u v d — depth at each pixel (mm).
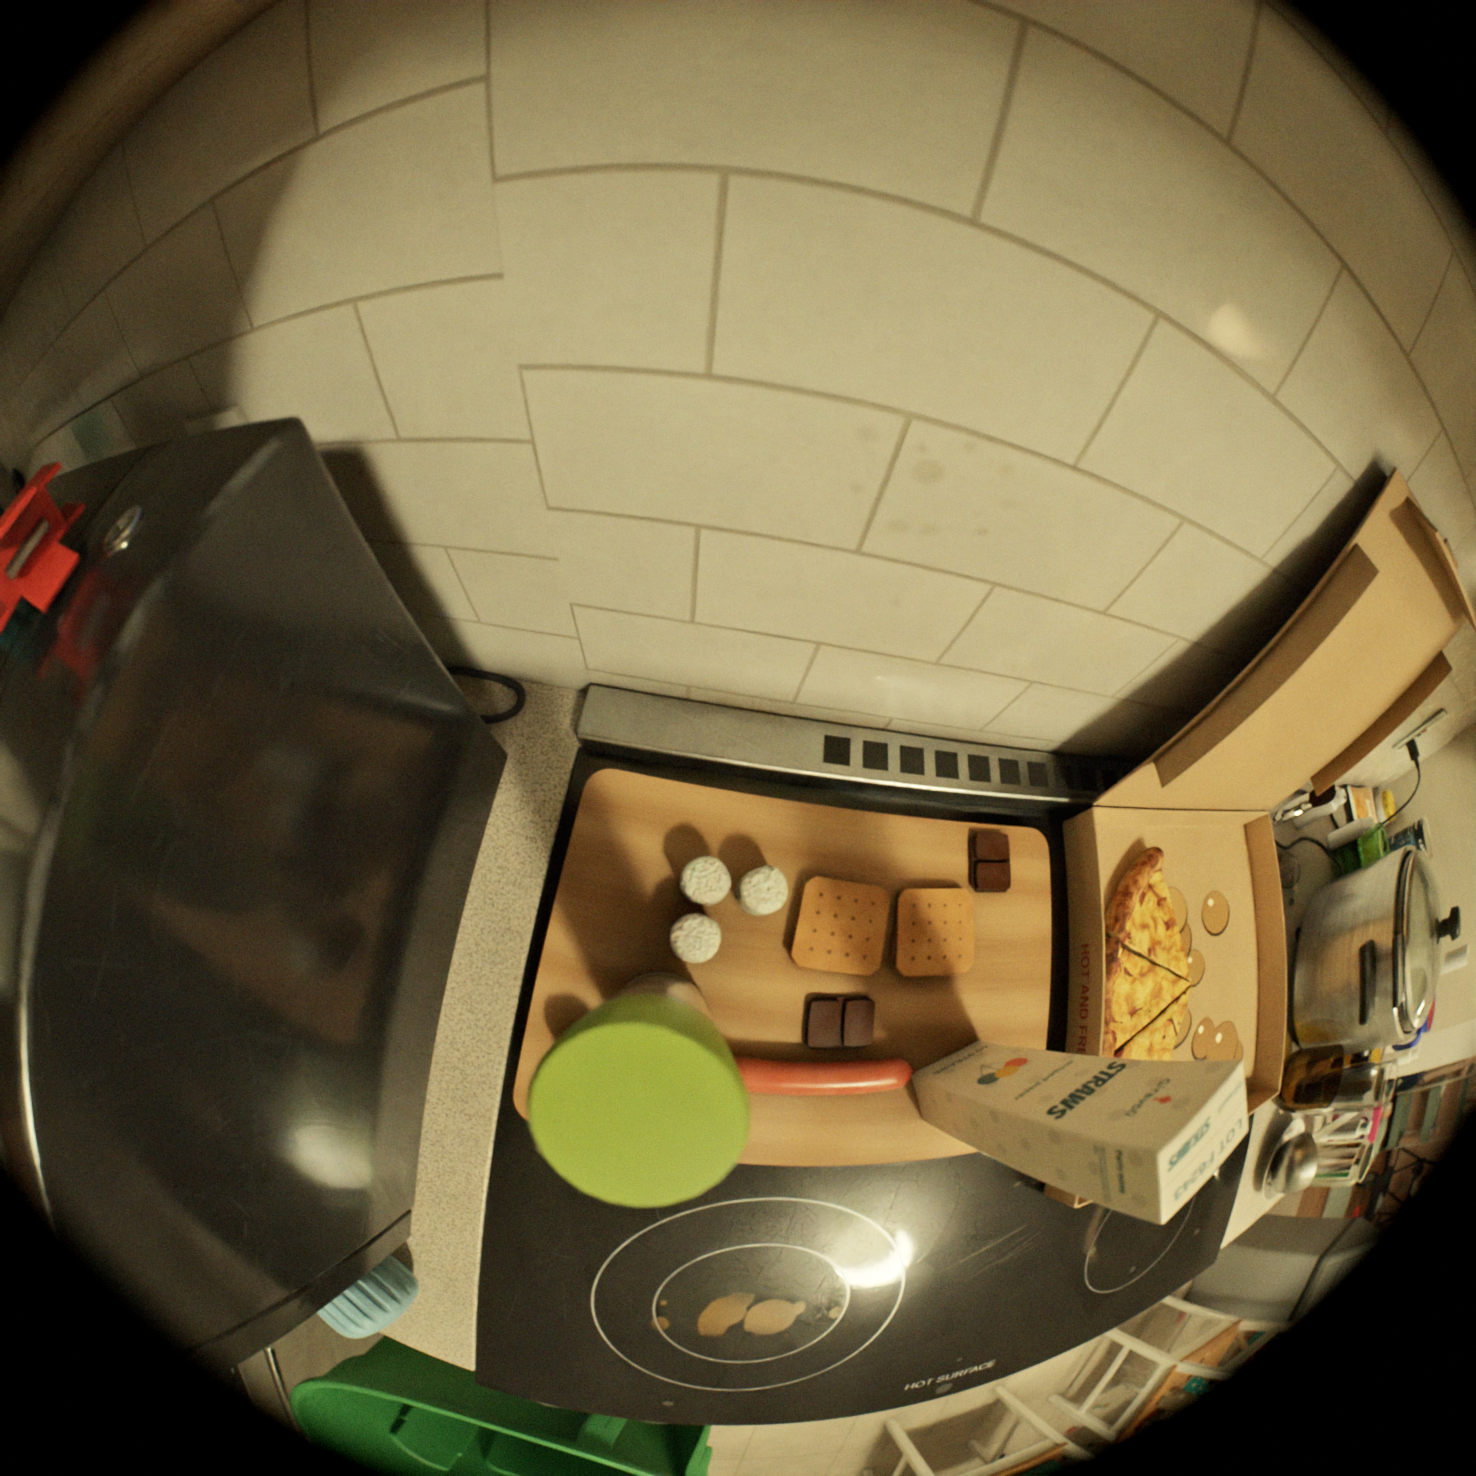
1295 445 105
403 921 205
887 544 219
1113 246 87
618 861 305
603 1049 95
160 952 63
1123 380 124
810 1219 189
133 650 65
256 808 113
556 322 148
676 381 167
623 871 302
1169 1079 94
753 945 283
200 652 89
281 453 105
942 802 360
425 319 144
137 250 67
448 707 245
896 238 110
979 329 128
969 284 116
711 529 229
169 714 78
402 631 194
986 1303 119
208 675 92
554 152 94
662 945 279
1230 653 222
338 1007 143
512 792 340
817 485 199
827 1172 210
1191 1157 55
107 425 156
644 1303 140
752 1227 185
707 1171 79
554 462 205
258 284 114
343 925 156
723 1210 193
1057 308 112
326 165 80
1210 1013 240
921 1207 188
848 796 359
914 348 140
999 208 92
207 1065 65
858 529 215
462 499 228
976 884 304
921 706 335
